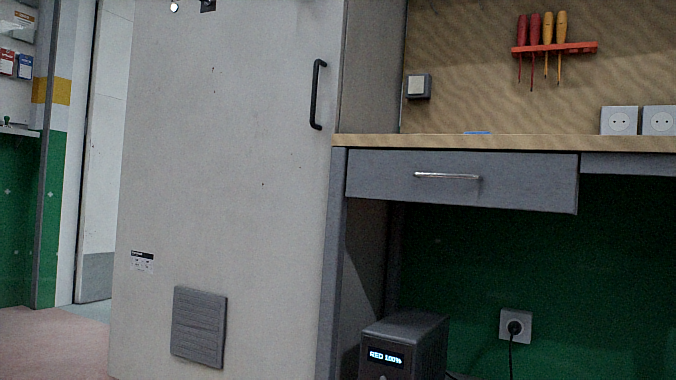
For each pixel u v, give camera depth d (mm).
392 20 1391
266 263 1186
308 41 1154
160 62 1407
